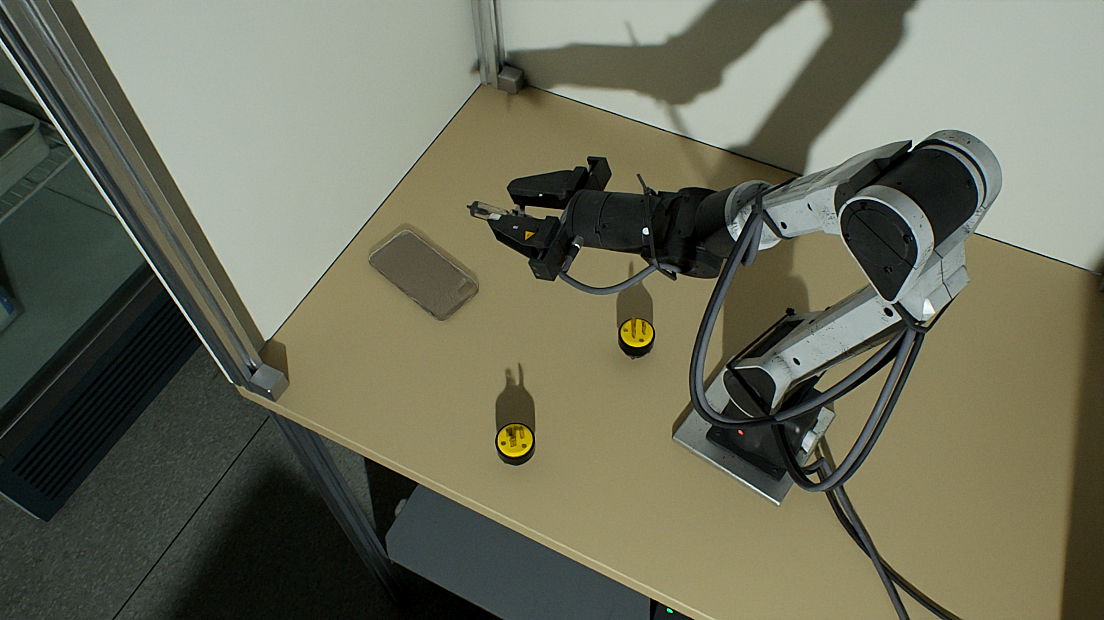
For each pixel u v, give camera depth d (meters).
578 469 0.905
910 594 0.820
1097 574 0.832
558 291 1.039
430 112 1.154
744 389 0.789
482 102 1.235
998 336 0.991
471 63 1.208
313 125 0.930
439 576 1.513
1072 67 0.865
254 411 1.966
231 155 0.830
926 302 0.579
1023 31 0.860
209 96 0.775
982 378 0.960
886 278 0.563
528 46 1.196
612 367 0.976
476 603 1.485
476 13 1.152
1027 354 0.976
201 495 1.850
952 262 0.585
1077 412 0.933
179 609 1.712
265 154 0.875
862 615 0.814
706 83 1.098
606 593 1.491
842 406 0.943
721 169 1.151
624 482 0.896
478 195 1.132
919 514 0.870
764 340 0.815
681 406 0.946
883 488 0.887
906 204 0.523
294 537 1.793
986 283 1.035
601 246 0.828
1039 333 0.992
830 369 0.970
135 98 0.701
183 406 1.977
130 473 1.883
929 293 0.579
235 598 1.722
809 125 1.073
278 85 0.854
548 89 1.242
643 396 0.954
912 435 0.921
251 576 1.747
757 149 1.143
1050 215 1.009
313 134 0.936
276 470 1.881
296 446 1.115
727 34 1.027
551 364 0.980
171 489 1.860
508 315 1.020
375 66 0.996
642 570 0.843
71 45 0.597
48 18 0.574
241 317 0.941
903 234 0.528
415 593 1.722
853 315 0.642
